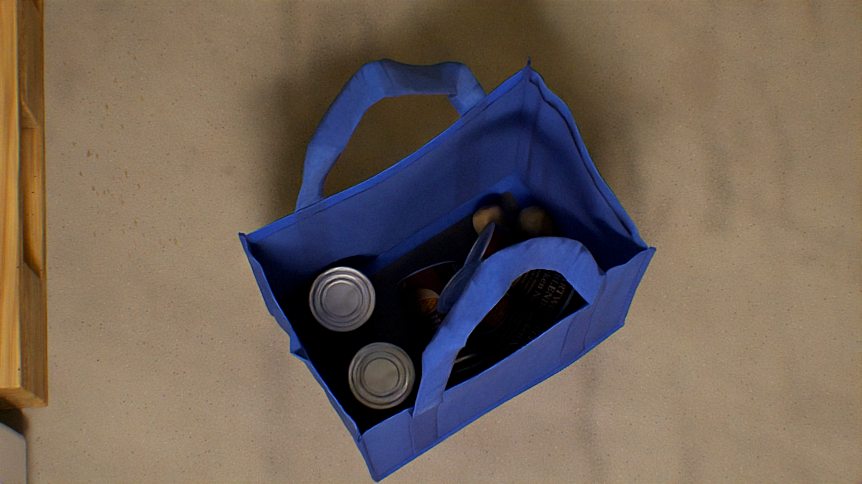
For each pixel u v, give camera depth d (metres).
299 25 2.130
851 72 2.119
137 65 2.118
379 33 2.128
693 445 2.013
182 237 2.068
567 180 1.840
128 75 2.115
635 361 2.035
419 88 1.552
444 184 1.937
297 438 2.013
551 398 2.025
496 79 2.115
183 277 2.057
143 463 2.006
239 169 2.088
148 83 2.112
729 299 2.053
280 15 2.133
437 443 2.009
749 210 2.078
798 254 2.066
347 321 1.927
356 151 2.093
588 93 2.112
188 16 2.133
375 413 1.926
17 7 1.983
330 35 2.128
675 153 2.094
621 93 2.112
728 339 2.042
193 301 2.050
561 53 2.123
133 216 2.074
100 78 2.114
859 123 2.104
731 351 2.039
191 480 2.001
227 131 2.099
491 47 2.125
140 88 2.111
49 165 2.088
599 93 2.112
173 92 2.110
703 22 2.133
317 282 1.937
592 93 2.112
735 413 2.022
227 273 2.058
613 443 2.013
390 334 2.039
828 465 2.008
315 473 2.004
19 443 1.926
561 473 2.005
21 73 1.982
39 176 2.062
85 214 2.074
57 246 2.065
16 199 1.929
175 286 2.054
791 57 2.123
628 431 2.016
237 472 2.004
